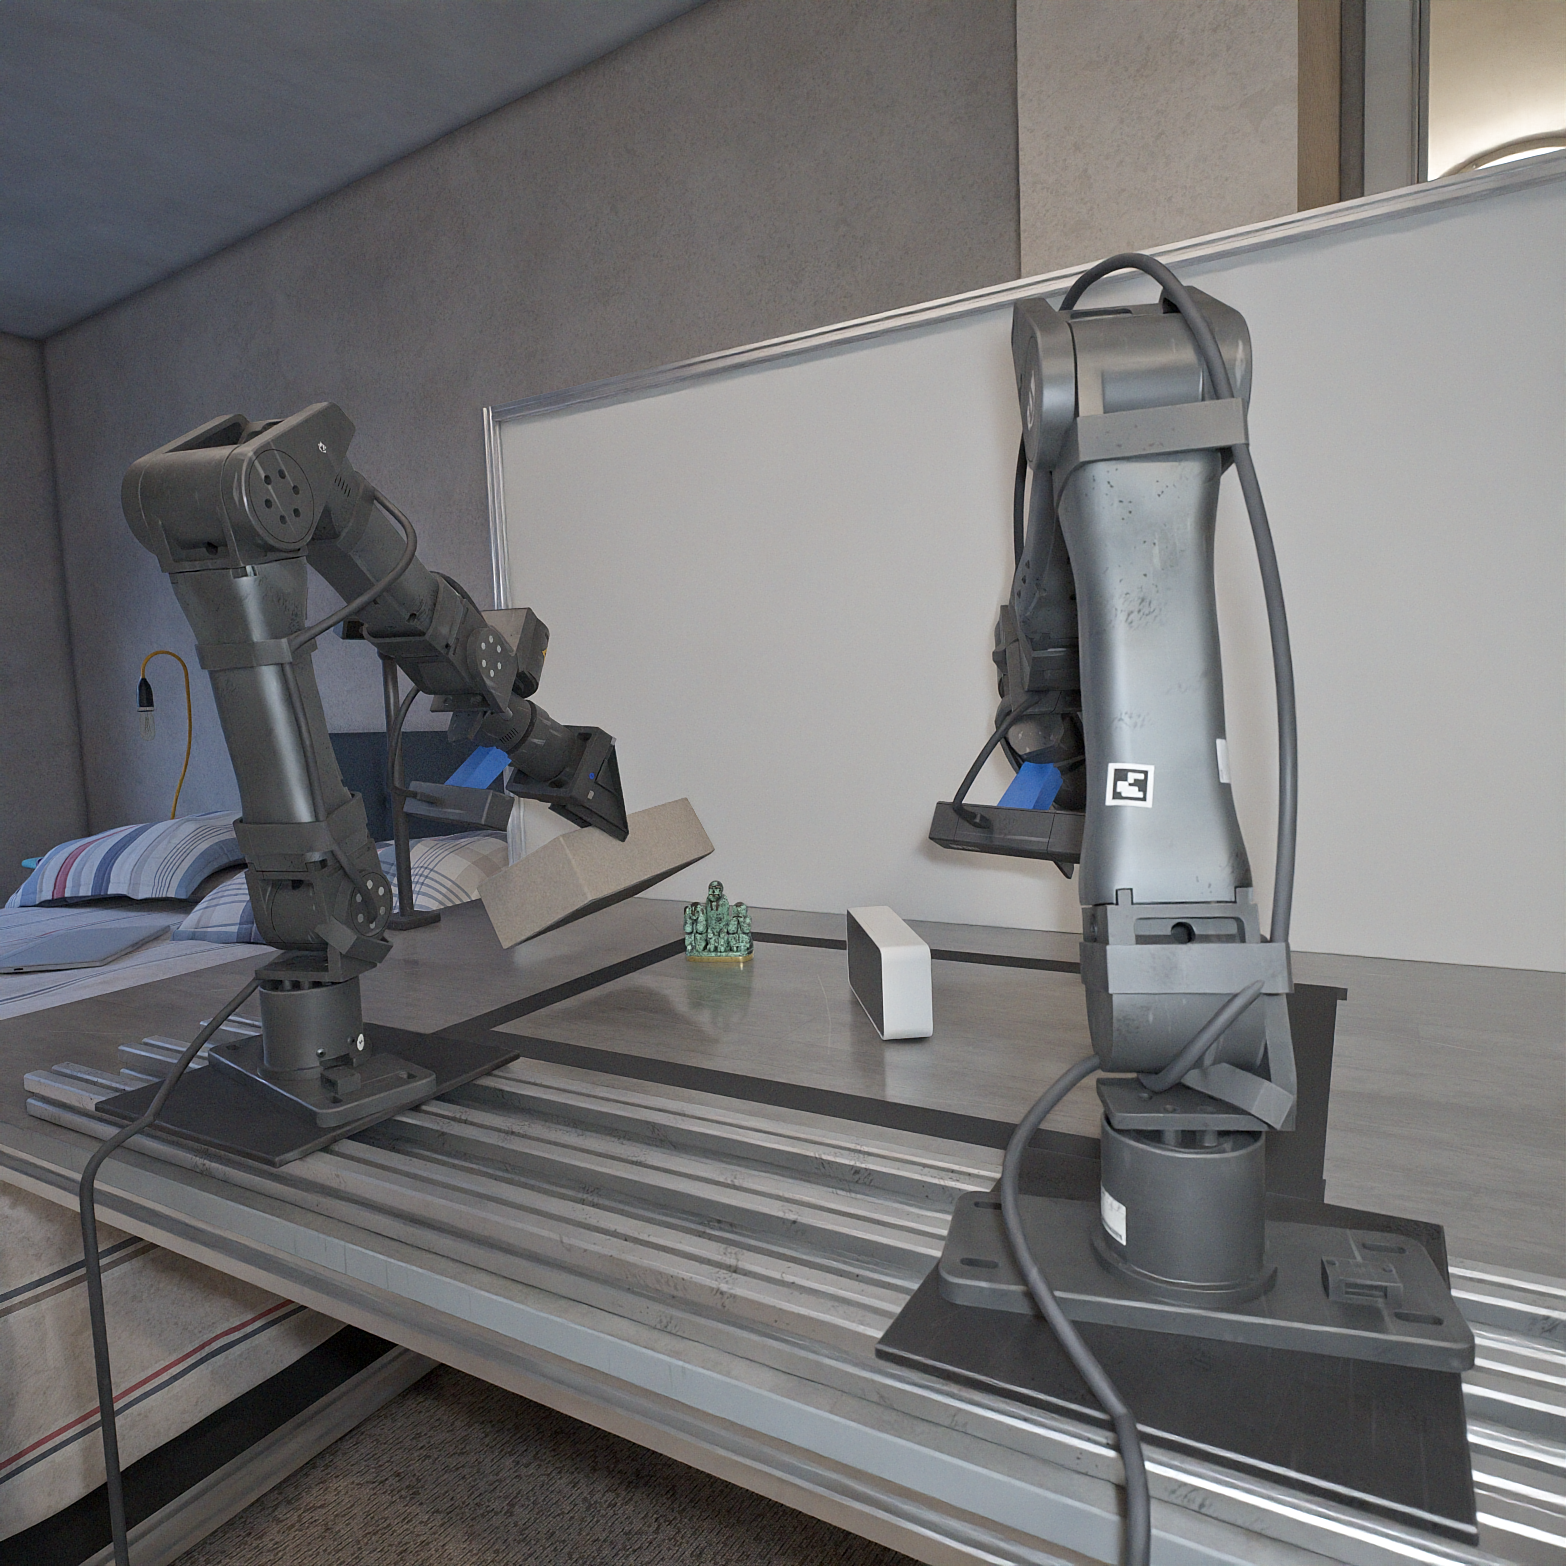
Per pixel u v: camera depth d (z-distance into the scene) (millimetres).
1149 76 1168
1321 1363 364
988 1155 615
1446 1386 350
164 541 603
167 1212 650
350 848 681
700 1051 816
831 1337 411
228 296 2988
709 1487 1387
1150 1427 336
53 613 3689
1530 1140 607
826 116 1887
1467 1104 660
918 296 1821
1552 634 913
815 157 1907
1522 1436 355
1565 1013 824
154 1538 1062
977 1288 405
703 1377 431
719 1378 427
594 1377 476
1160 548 426
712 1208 516
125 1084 707
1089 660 435
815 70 1891
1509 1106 655
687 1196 523
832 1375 413
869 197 1855
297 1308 1379
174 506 593
